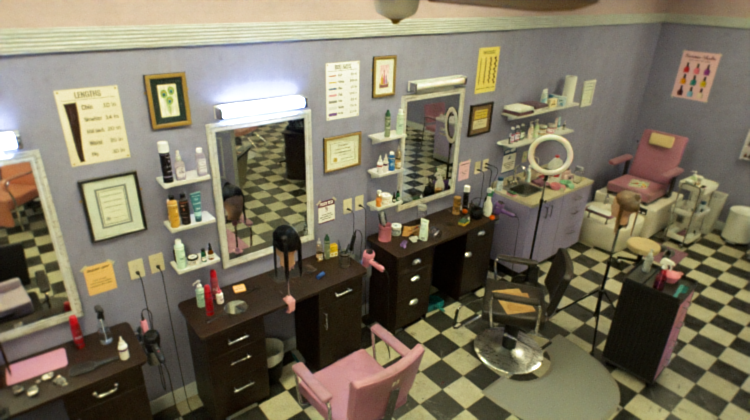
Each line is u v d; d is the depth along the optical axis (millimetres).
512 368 3887
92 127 2563
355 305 3768
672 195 6262
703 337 4339
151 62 2637
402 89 3853
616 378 3849
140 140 2740
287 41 3095
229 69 2921
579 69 5411
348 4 3282
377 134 3812
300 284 3477
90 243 2760
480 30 4150
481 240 4590
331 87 3422
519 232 4925
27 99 2347
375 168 3946
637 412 3543
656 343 3583
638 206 3763
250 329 3189
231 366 3195
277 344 3763
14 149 2383
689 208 5835
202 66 2815
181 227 2917
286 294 3361
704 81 6077
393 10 1393
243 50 2935
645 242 5261
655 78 6511
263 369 3386
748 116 5814
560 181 5224
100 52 2471
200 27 2708
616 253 5687
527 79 4860
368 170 3903
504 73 4596
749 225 5816
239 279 3492
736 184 6079
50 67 2361
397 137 3789
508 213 4573
